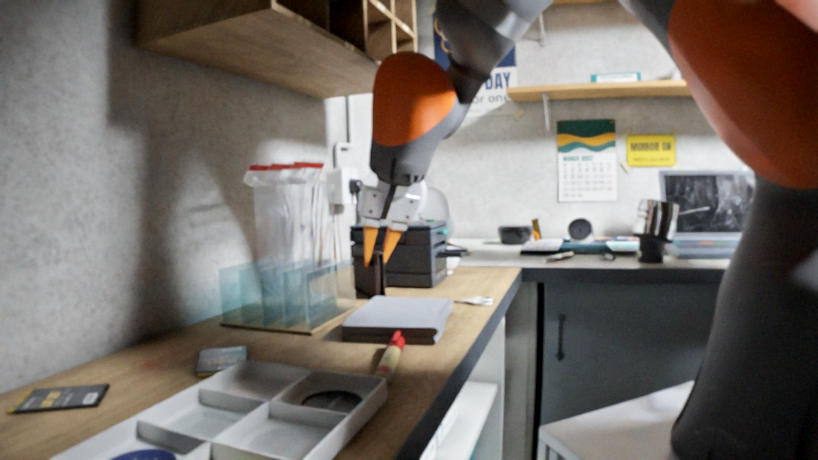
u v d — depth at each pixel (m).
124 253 0.594
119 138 0.583
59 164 0.501
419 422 0.391
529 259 1.233
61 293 0.504
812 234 0.375
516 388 1.223
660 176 1.376
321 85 0.940
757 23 0.323
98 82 0.546
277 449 0.341
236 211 0.818
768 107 0.319
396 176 0.763
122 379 0.481
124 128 0.589
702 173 1.333
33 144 0.468
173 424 0.375
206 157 0.744
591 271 1.076
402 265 0.930
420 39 1.768
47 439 0.343
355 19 0.757
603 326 1.115
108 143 0.566
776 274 0.371
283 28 0.584
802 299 0.346
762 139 0.335
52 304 0.492
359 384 0.444
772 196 0.429
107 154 0.566
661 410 0.547
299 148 1.009
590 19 1.550
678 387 0.606
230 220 0.803
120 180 0.587
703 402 0.426
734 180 1.293
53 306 0.493
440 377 0.486
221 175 0.780
